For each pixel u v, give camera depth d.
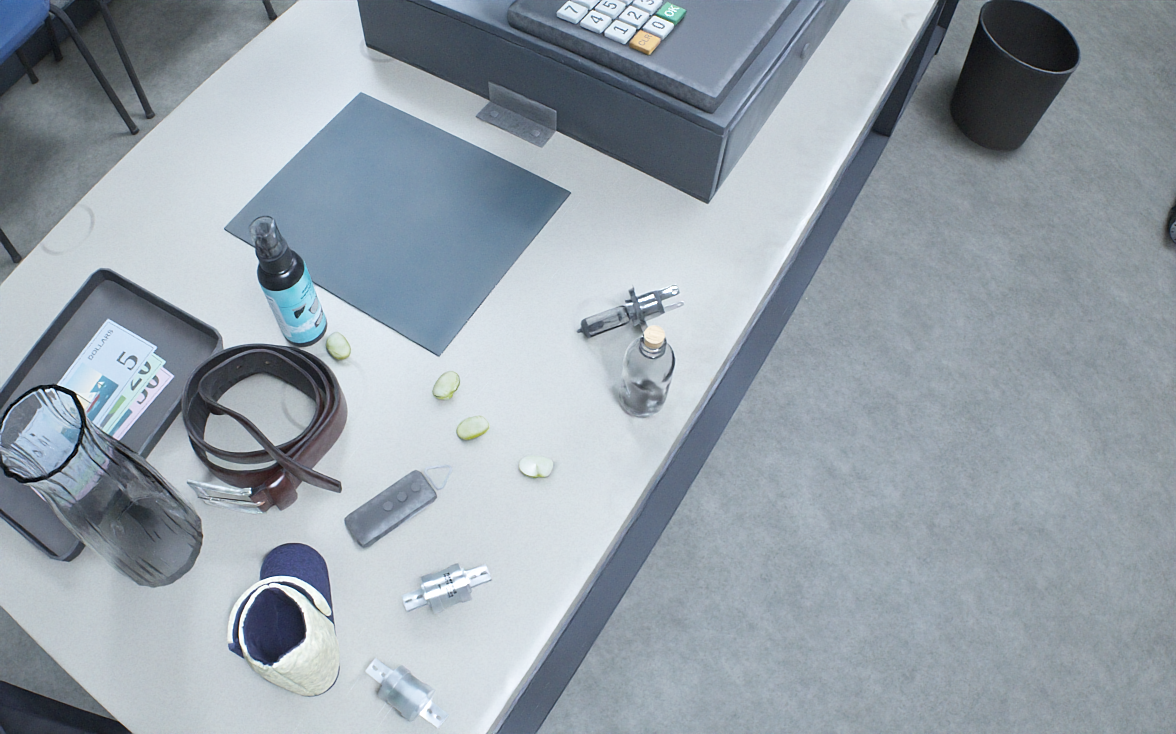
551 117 0.855
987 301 1.902
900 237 1.976
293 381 0.717
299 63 0.918
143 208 0.824
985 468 1.713
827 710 1.493
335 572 0.664
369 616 0.649
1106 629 1.553
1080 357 1.842
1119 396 1.798
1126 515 1.666
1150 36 2.431
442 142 0.860
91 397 0.717
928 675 1.520
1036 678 1.512
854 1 0.991
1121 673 1.510
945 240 1.978
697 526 1.651
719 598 1.588
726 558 1.623
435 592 0.631
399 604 0.654
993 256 1.962
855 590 1.596
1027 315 1.889
